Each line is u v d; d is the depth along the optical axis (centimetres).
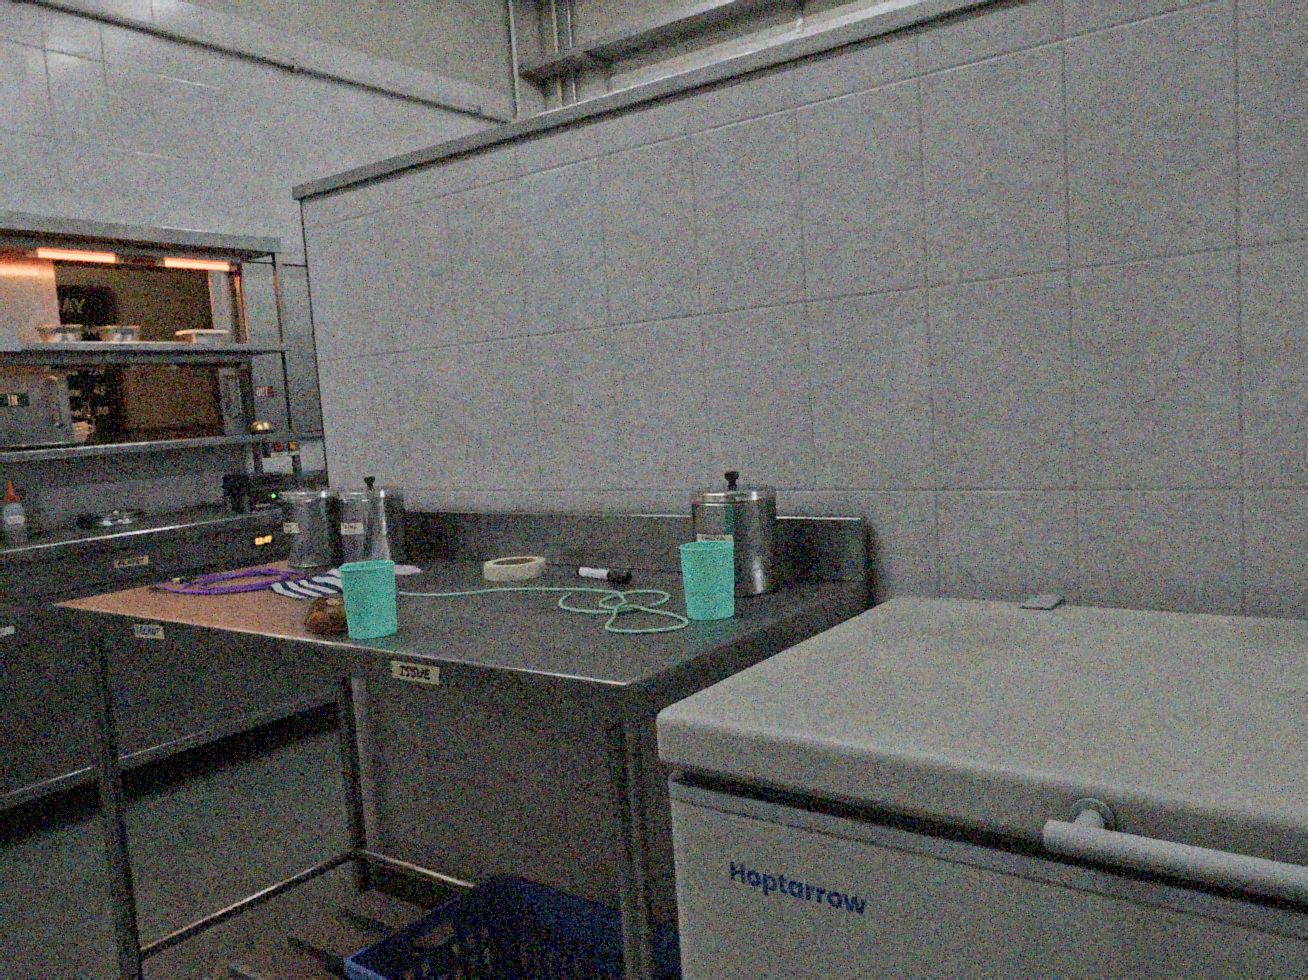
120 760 316.5
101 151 368.3
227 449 407.1
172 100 389.3
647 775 192.0
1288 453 125.8
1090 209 135.9
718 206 169.3
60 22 357.4
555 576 182.5
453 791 225.4
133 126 377.5
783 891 93.5
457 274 206.8
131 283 520.5
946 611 134.2
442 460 215.6
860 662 112.2
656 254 177.6
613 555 187.3
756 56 160.8
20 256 343.6
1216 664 102.8
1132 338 134.6
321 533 214.3
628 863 116.2
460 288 206.8
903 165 150.1
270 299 418.3
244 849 283.3
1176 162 129.4
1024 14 138.0
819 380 161.9
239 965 203.3
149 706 324.4
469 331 206.6
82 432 368.4
